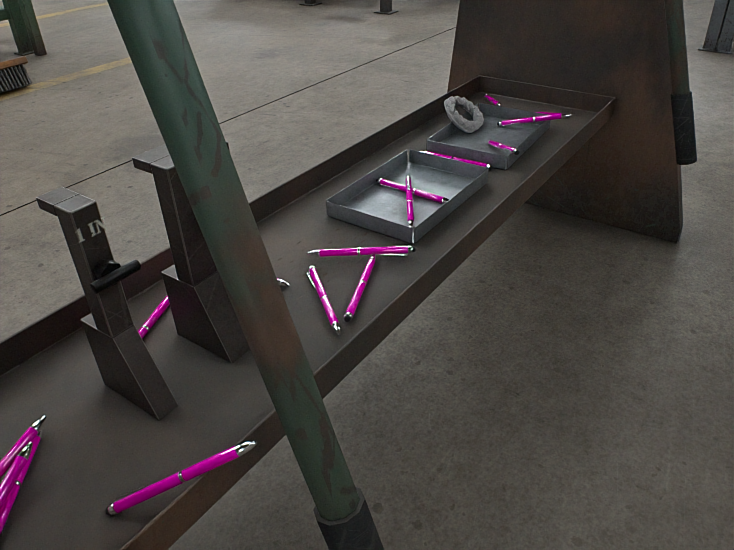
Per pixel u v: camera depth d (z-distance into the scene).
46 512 0.487
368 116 1.949
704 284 1.139
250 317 0.292
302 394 0.312
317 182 0.969
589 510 0.749
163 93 0.250
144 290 0.745
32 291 1.177
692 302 1.094
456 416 0.884
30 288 1.186
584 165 1.298
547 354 0.989
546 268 1.198
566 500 0.762
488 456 0.822
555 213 1.384
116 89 2.276
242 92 2.197
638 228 1.295
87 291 0.520
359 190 0.943
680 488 0.771
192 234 0.579
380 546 0.365
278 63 2.513
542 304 1.101
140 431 0.557
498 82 1.319
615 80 1.179
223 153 0.268
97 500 0.496
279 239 0.840
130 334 0.550
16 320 1.101
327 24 3.118
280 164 1.651
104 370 0.588
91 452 0.538
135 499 0.475
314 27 3.067
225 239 0.276
